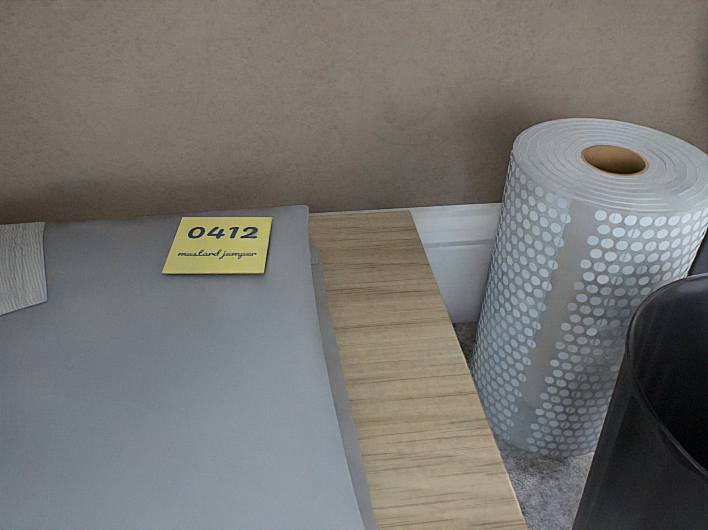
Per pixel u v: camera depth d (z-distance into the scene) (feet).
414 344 1.573
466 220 2.314
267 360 1.296
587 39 1.969
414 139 2.111
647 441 1.161
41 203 2.085
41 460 1.096
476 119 2.094
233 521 1.035
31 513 1.028
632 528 1.274
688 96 2.141
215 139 2.021
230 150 2.052
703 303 1.479
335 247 1.907
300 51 1.880
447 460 1.298
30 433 1.136
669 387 1.637
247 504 1.058
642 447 1.179
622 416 1.278
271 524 1.040
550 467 2.043
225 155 2.061
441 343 1.577
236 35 1.828
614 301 1.646
